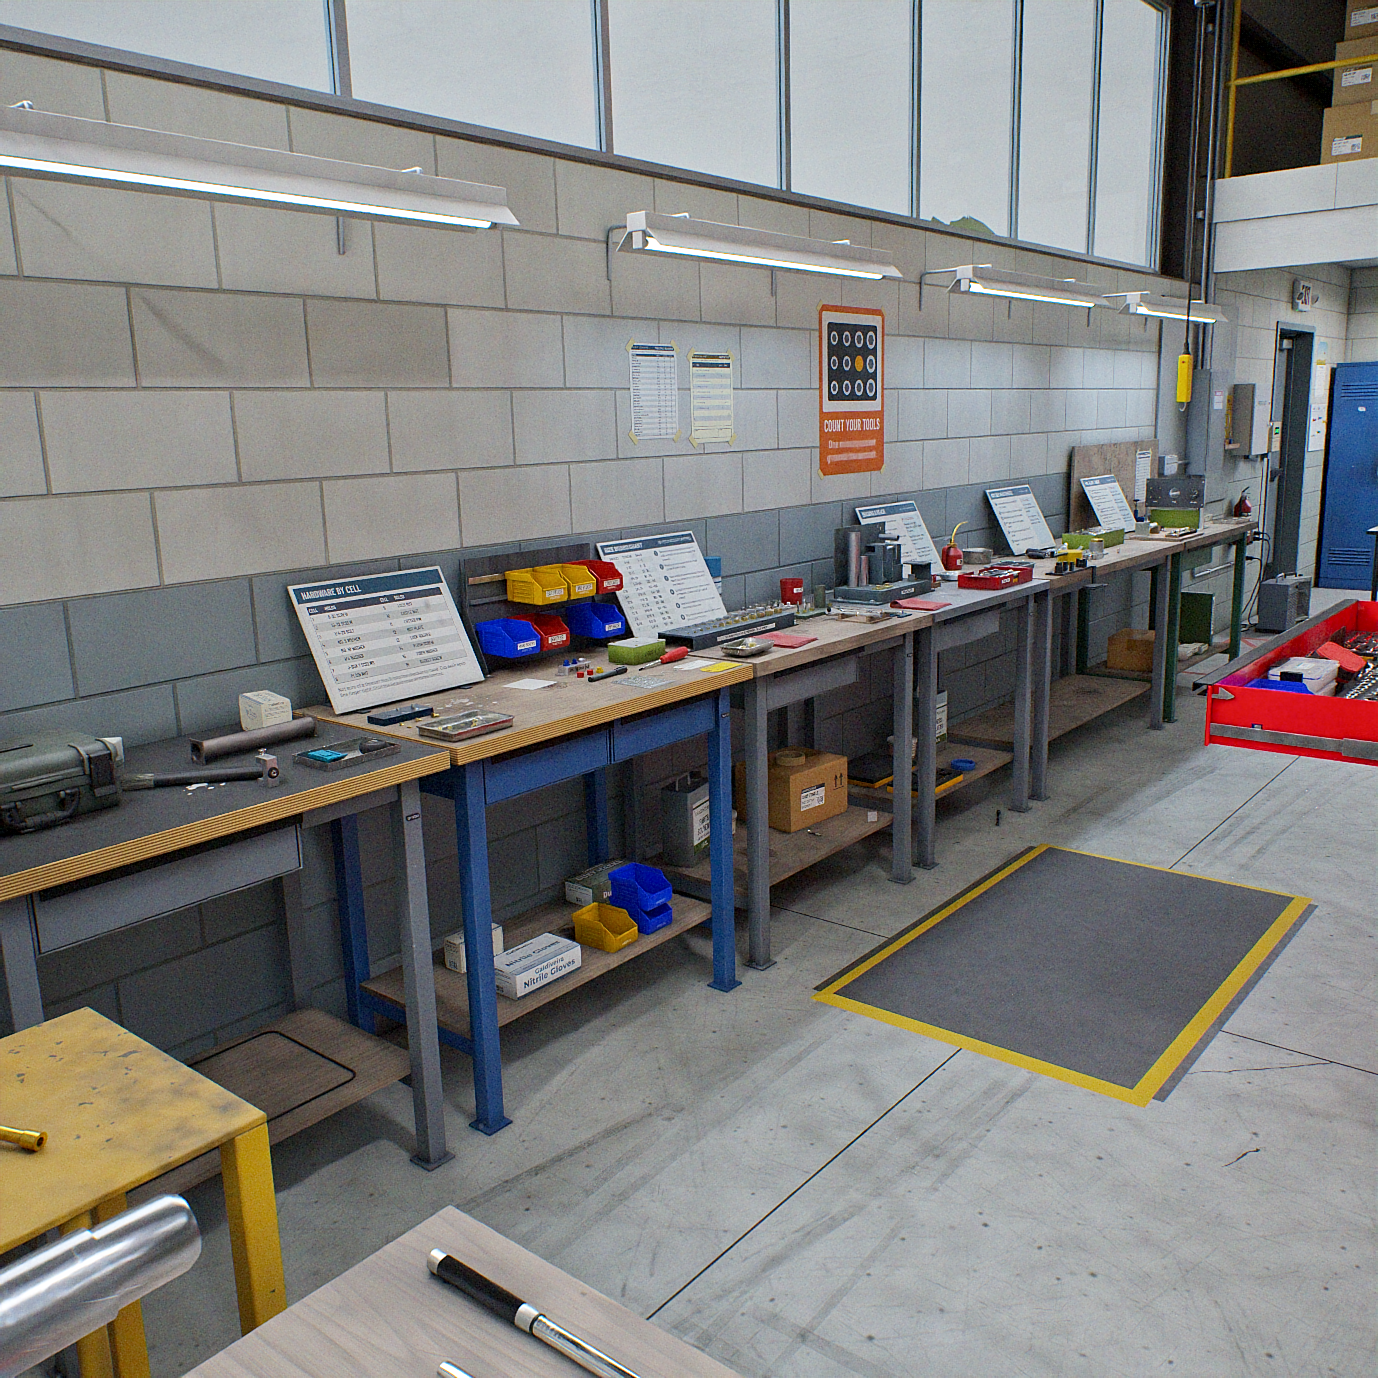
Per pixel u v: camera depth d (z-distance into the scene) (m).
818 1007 3.251
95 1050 1.196
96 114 2.376
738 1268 2.263
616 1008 3.277
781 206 4.088
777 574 4.302
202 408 2.607
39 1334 0.510
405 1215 2.442
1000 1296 2.173
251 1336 0.882
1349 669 2.905
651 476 3.735
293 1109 2.425
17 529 2.348
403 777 2.377
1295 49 8.793
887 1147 2.623
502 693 2.961
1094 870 4.133
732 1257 2.293
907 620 3.837
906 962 3.482
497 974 2.886
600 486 3.568
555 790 3.562
